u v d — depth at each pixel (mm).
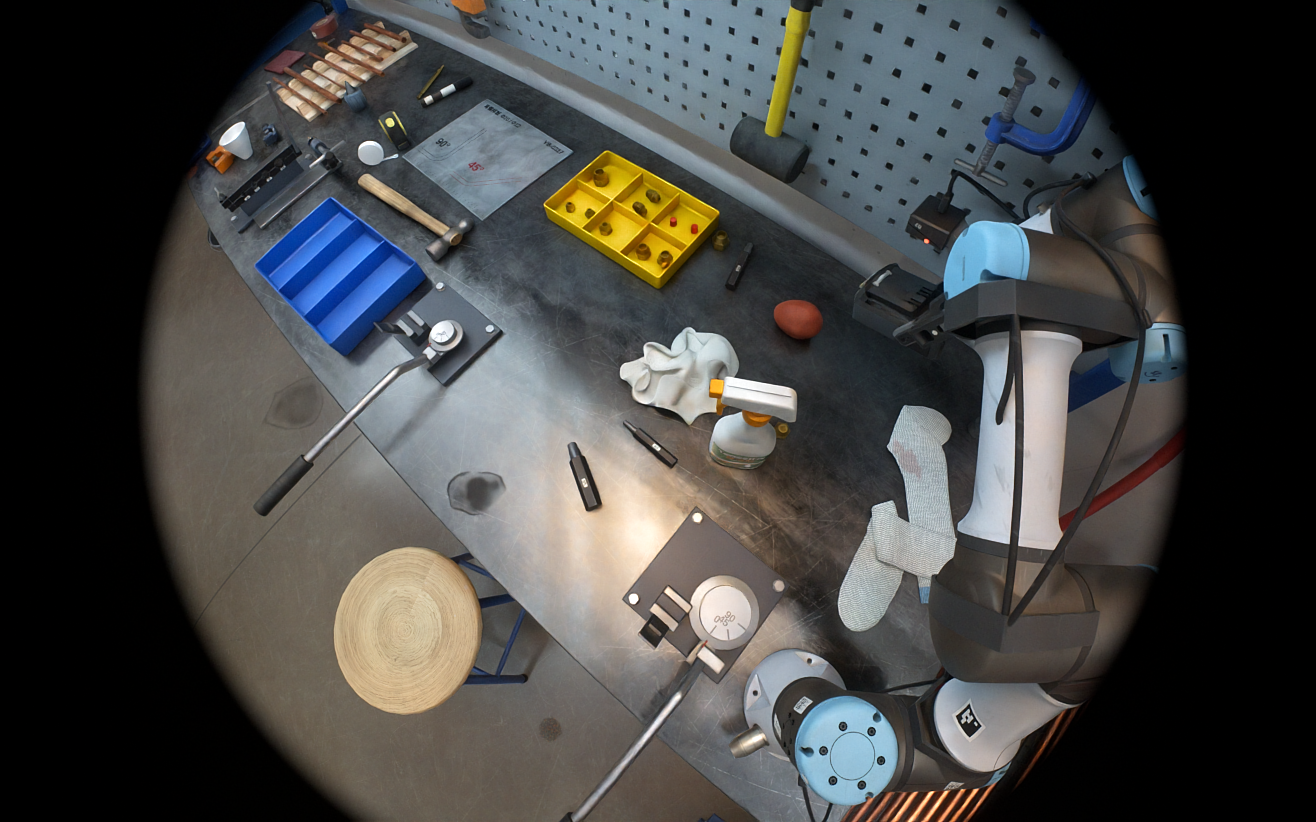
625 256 762
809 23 455
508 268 799
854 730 359
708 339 727
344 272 802
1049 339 237
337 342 706
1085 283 238
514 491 649
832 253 821
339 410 1584
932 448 658
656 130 886
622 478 654
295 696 1215
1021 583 227
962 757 328
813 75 540
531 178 879
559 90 984
